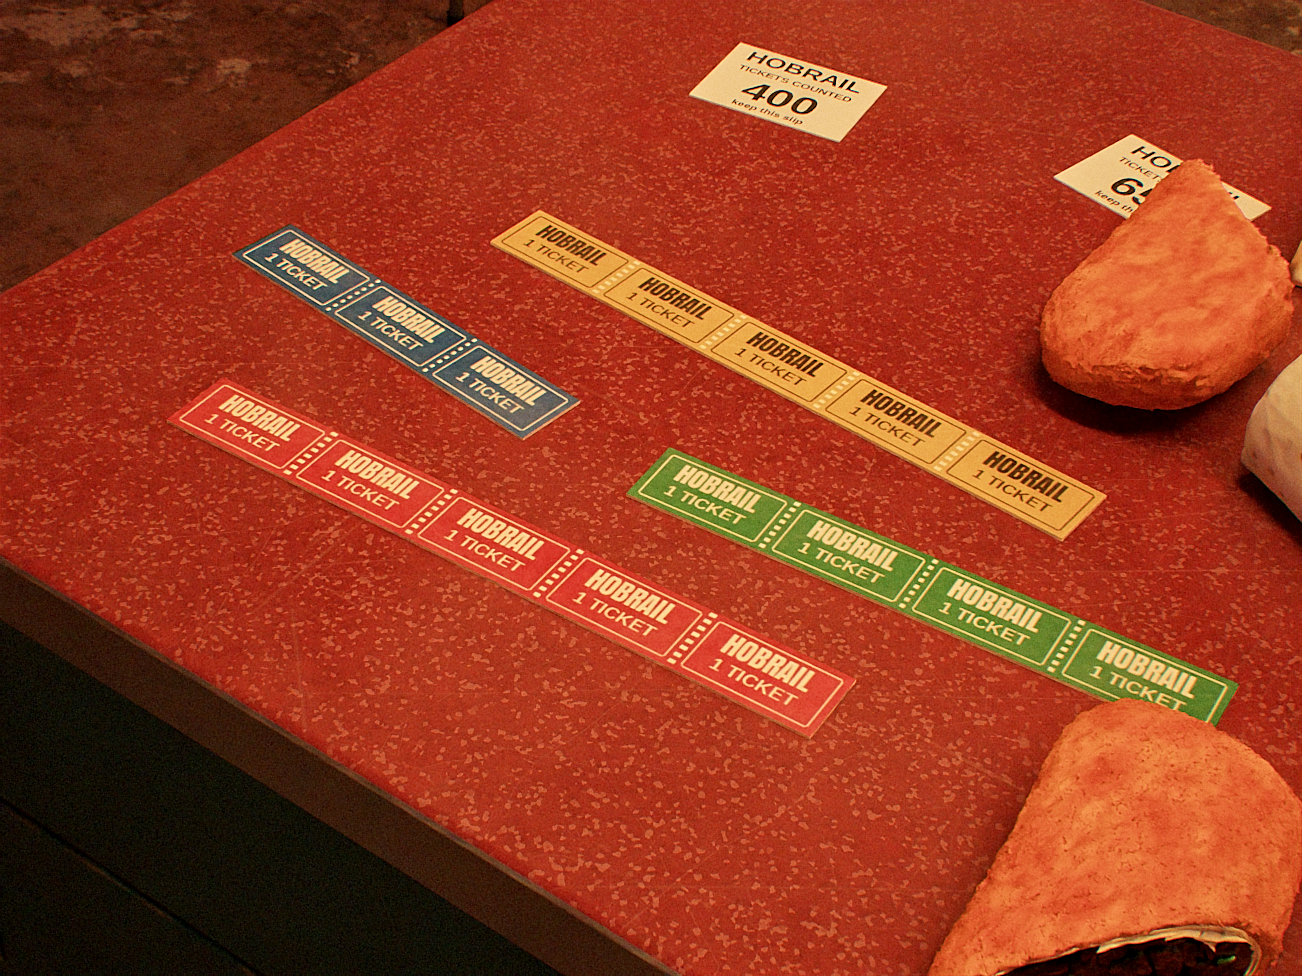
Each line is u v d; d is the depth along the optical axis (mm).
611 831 623
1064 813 584
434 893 690
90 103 2661
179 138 2613
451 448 747
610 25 967
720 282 826
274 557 703
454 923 693
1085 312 757
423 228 844
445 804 628
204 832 766
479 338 794
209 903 795
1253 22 2928
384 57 2775
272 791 719
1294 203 881
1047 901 558
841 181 881
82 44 2763
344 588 693
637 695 663
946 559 715
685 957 592
